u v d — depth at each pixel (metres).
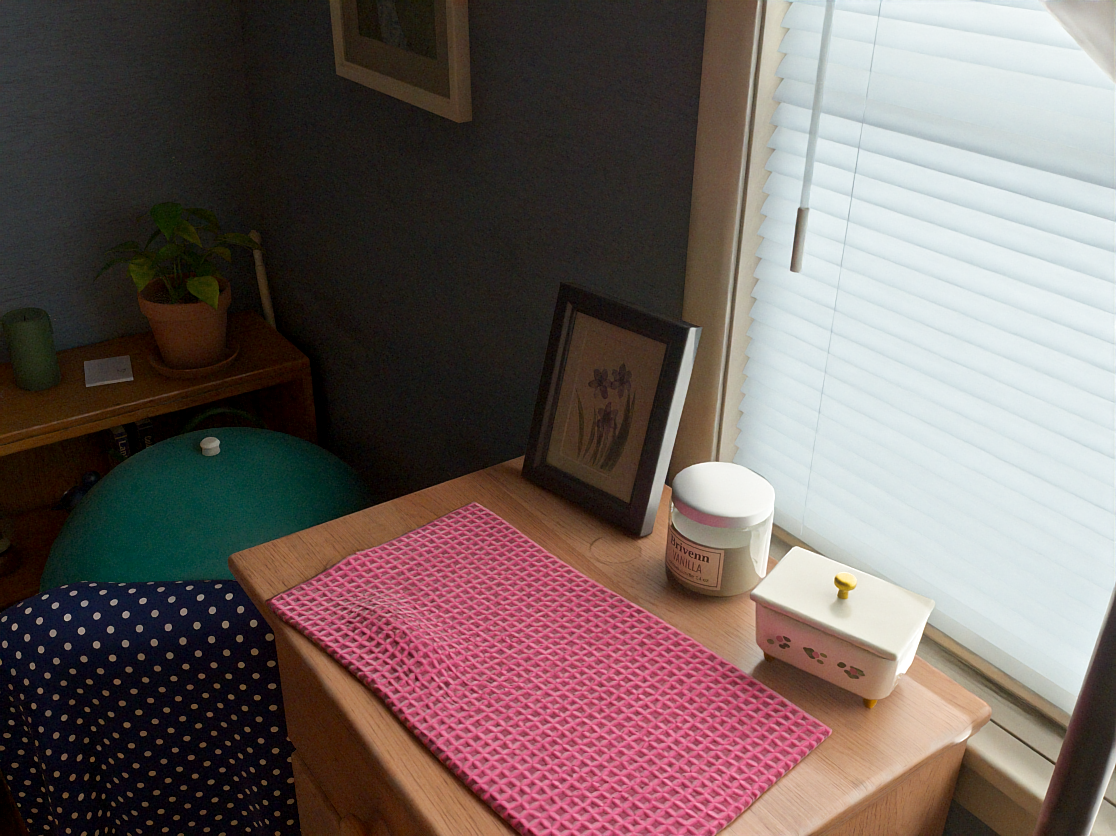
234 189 2.072
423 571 1.012
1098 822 0.848
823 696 0.881
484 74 1.341
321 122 1.782
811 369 1.039
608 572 1.023
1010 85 0.792
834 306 0.984
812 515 1.089
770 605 0.872
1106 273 0.767
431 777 0.797
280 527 1.441
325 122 1.769
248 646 1.194
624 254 1.204
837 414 1.020
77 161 1.888
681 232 1.115
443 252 1.552
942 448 0.928
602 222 1.222
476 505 1.111
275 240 2.108
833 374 1.007
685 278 1.106
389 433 1.893
